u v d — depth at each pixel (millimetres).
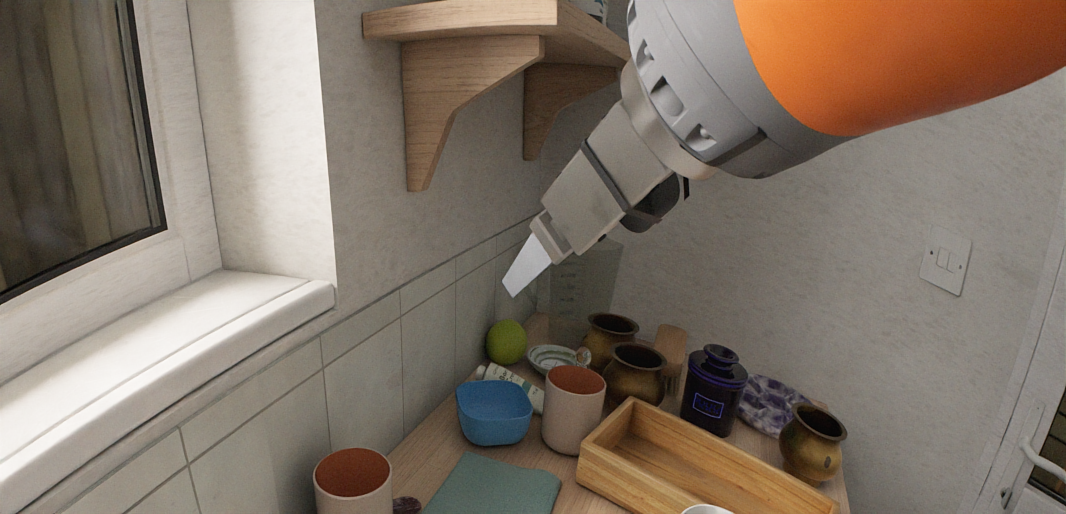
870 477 698
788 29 96
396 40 461
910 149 436
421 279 639
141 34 438
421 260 639
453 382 794
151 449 392
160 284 552
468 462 643
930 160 417
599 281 880
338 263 516
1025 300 366
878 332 599
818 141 126
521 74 727
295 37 407
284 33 411
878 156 482
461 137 634
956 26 50
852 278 599
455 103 482
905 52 69
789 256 664
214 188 563
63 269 472
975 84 58
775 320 728
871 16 69
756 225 682
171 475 415
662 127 183
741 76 124
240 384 454
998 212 356
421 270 646
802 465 544
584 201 253
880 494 693
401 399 679
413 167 549
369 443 646
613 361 701
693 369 648
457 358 783
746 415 673
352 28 424
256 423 479
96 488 360
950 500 584
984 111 310
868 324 608
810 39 92
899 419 621
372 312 575
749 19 105
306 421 536
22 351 446
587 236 267
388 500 518
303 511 575
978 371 475
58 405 383
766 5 96
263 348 481
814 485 557
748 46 113
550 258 300
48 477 338
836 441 513
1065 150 224
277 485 528
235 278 576
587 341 795
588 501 587
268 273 576
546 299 1013
